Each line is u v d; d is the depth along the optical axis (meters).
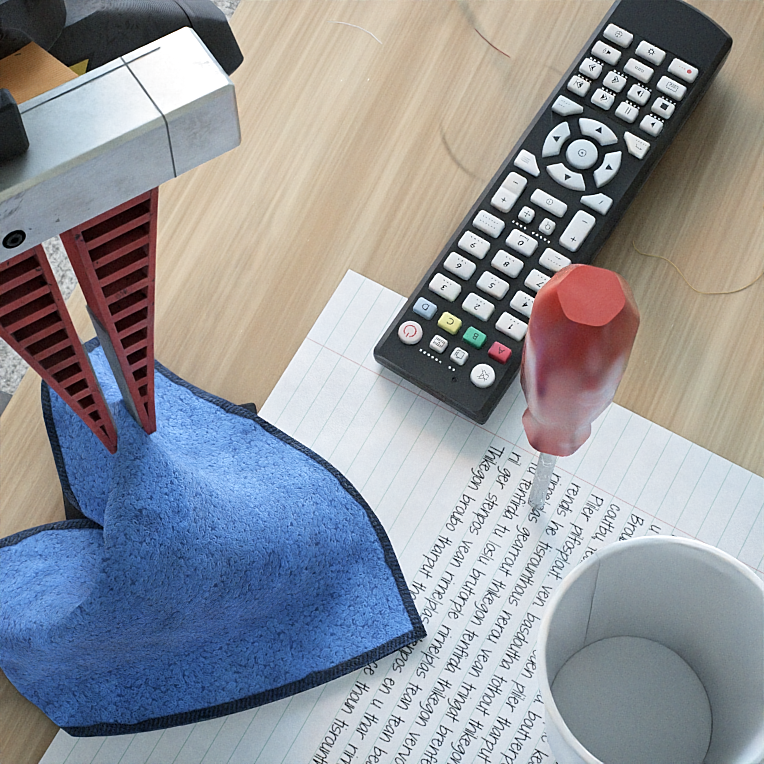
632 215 0.675
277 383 0.646
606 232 0.653
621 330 0.458
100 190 0.425
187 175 0.681
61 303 0.523
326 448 0.636
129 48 0.475
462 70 0.701
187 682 0.598
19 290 0.516
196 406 0.630
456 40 0.706
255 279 0.664
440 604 0.613
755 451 0.637
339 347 0.652
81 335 0.654
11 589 0.587
